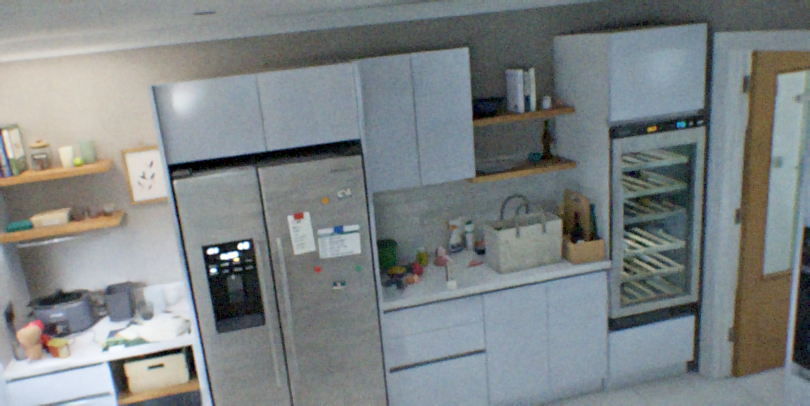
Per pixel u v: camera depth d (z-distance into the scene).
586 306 3.795
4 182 3.252
